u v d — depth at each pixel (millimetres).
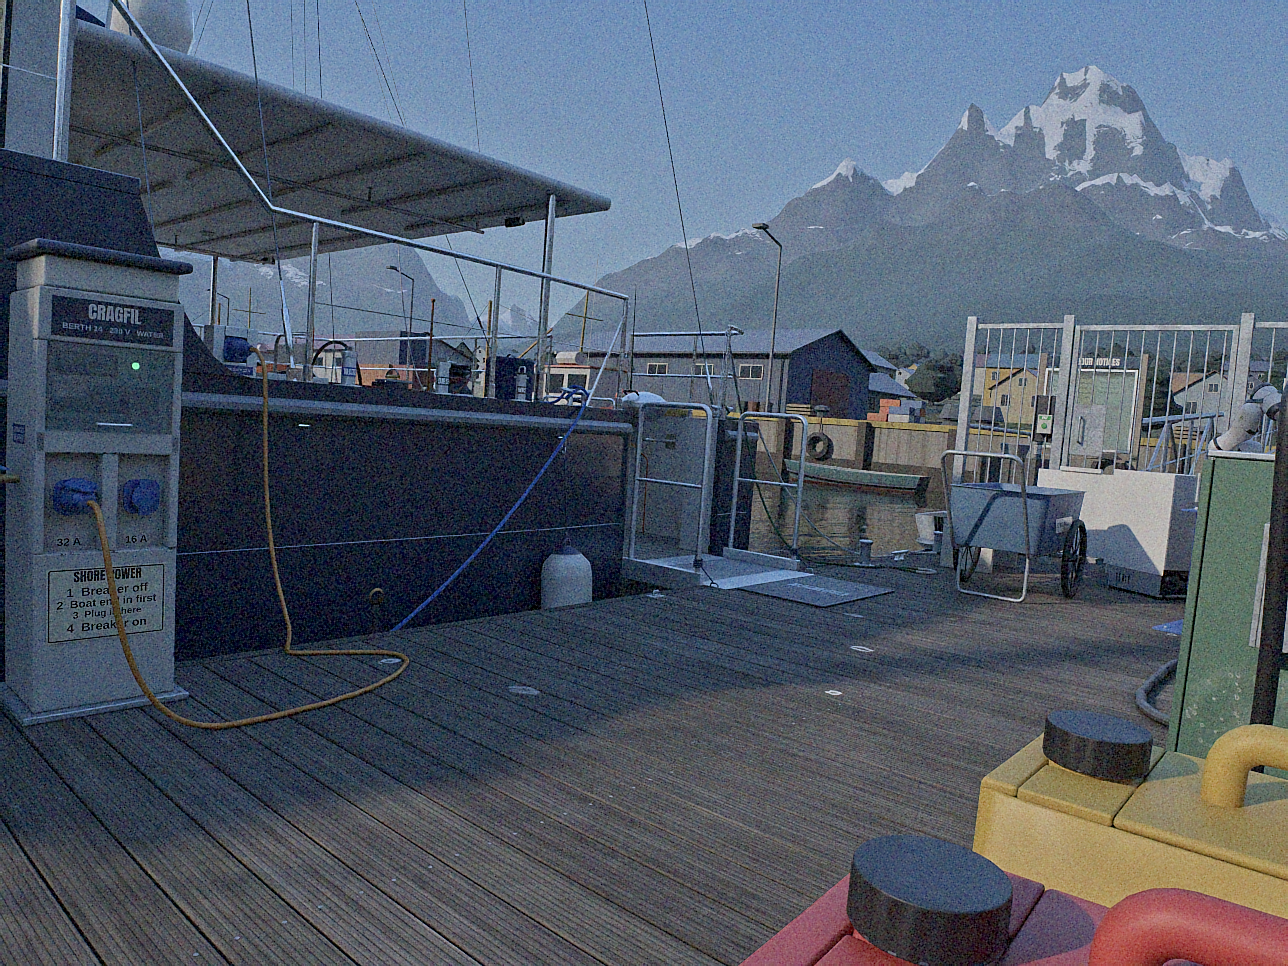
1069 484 6229
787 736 2564
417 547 4027
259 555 3422
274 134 4638
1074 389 6843
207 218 7002
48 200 2724
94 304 2206
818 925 357
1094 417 6759
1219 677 1453
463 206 6049
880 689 3112
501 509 4412
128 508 2333
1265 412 4209
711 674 3153
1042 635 4225
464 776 2106
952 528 5163
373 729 2365
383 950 1394
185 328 3095
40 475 2157
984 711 2929
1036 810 509
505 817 1906
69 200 2769
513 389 5191
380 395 3782
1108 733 548
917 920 327
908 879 346
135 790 1874
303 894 1535
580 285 4752
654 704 2767
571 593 4526
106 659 2321
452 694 2713
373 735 2321
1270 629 1166
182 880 1541
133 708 2360
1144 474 5692
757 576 5351
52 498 2222
